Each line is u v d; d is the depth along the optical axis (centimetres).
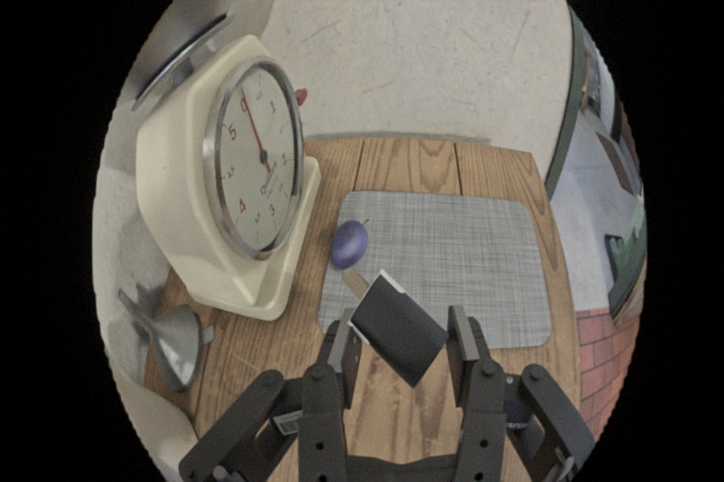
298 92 27.8
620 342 78.6
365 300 10.9
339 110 47.9
